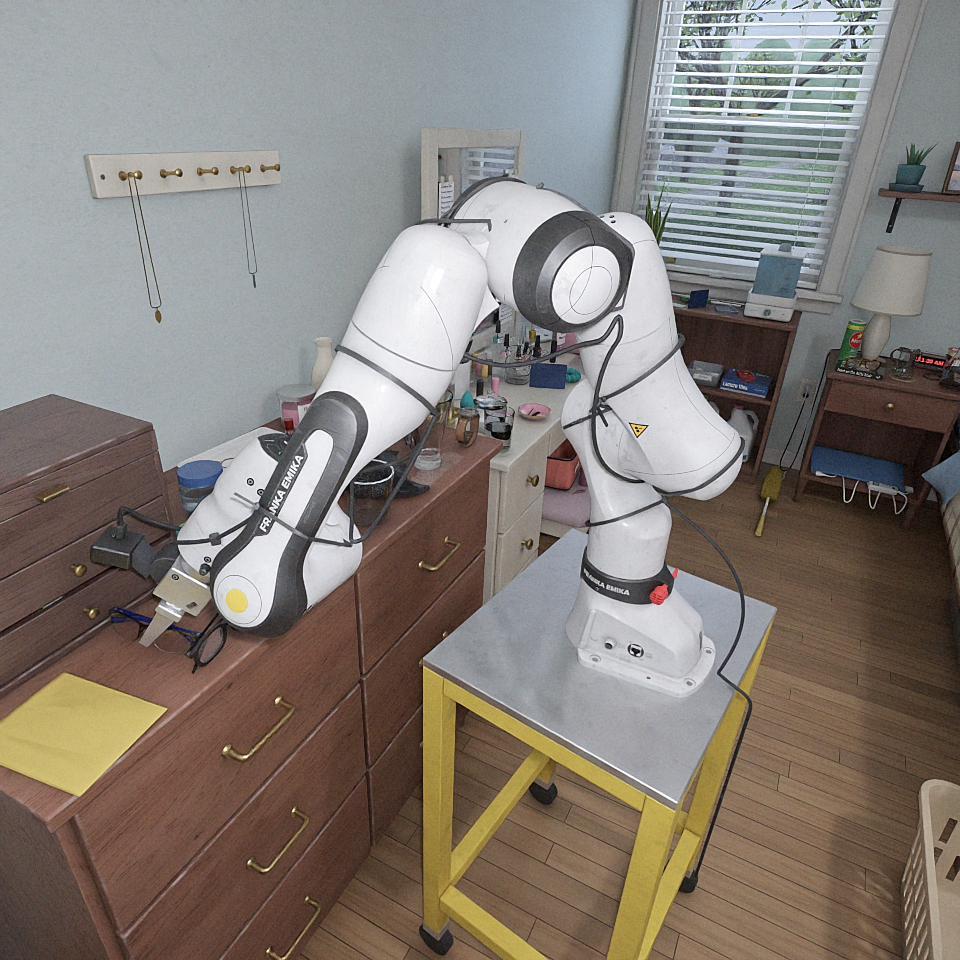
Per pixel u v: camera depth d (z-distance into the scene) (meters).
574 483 2.125
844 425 3.101
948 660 2.134
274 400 1.474
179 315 1.199
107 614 0.865
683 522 2.810
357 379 0.597
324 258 1.502
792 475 3.238
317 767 1.094
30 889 0.842
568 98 2.455
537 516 1.885
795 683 2.017
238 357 1.349
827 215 2.892
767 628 1.062
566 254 0.545
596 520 0.915
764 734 1.841
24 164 0.916
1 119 0.878
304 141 1.360
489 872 1.472
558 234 0.547
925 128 2.553
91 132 0.984
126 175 1.017
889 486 2.805
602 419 0.842
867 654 2.143
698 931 1.383
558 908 1.411
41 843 0.728
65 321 1.020
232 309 1.304
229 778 0.892
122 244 1.070
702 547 2.649
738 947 1.359
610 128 2.929
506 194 0.617
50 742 0.704
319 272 1.499
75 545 0.798
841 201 2.770
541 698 0.906
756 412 3.261
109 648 0.834
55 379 1.029
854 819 1.624
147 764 0.751
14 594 0.744
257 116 1.241
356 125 1.485
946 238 2.661
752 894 1.455
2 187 0.899
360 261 1.618
